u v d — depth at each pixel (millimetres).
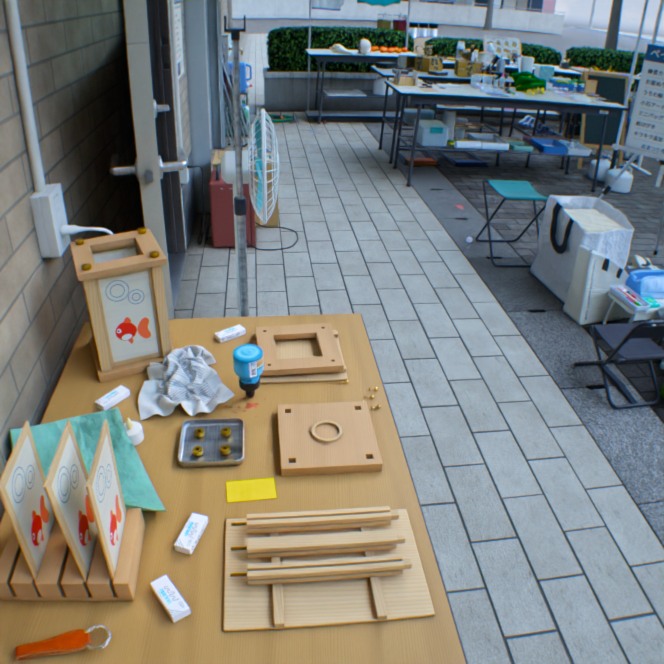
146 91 1013
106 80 1480
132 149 1829
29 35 937
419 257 3220
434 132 4202
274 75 6417
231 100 5185
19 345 929
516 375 2298
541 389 2217
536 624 1376
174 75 2736
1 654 595
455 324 2616
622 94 4809
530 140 4471
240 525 751
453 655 621
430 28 7079
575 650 1309
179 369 1006
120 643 621
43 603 656
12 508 588
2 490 565
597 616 1387
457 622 1387
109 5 1474
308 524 752
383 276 3007
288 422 937
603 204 2932
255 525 744
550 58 6593
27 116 924
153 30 2556
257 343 1114
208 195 3678
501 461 1881
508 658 1299
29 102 916
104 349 1016
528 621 1384
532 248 3393
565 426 2036
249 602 672
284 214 3733
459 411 2098
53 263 1103
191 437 921
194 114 3391
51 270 1091
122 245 1047
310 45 6309
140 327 1035
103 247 1032
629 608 1402
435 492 1764
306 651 625
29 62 946
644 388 2231
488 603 1432
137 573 699
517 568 1524
